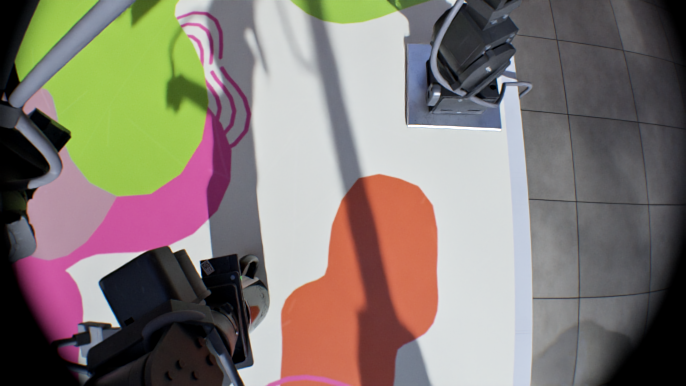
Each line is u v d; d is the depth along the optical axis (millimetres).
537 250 1191
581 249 1185
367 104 524
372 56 547
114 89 543
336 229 473
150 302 210
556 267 1171
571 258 1177
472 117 504
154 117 526
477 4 290
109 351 178
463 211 476
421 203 480
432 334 432
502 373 413
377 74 538
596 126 1317
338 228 473
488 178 488
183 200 488
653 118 1322
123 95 539
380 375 419
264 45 557
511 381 410
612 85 1368
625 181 1250
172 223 479
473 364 419
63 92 545
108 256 467
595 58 1406
